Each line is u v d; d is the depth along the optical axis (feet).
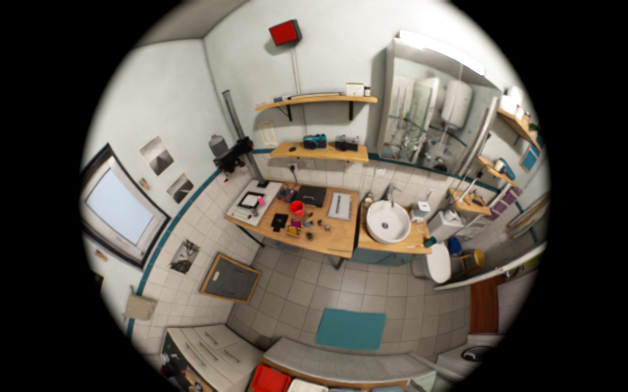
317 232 2.689
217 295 2.464
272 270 4.522
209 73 1.462
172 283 1.292
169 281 1.229
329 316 3.103
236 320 2.826
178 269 1.582
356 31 0.749
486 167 0.881
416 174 2.365
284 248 5.010
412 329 1.989
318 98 1.427
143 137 0.699
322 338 2.503
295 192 3.409
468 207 1.622
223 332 1.937
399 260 3.128
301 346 2.189
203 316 1.818
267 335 2.555
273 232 2.775
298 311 3.320
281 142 2.920
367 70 1.261
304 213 3.085
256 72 1.593
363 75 1.353
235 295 3.076
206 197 2.600
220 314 2.524
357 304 3.301
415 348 1.330
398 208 2.891
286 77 1.659
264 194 3.509
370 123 1.992
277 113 2.323
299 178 3.738
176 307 1.106
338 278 4.125
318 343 2.361
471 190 1.789
